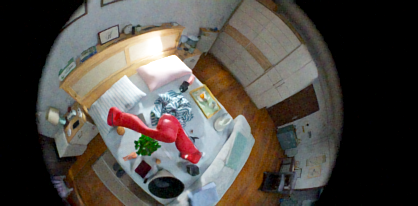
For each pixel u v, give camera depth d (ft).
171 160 2.921
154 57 3.753
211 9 3.128
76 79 1.279
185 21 3.363
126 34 1.900
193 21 3.629
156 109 3.089
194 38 4.426
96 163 2.886
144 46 2.843
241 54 6.234
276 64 4.478
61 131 1.264
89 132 2.605
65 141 1.310
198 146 3.382
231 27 5.098
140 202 3.035
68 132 1.501
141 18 1.920
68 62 0.755
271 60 4.647
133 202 2.889
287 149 8.216
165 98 3.181
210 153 3.442
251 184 5.398
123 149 2.494
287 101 6.433
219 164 2.953
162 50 3.792
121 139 2.576
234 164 3.111
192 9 2.709
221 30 5.776
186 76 4.259
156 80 3.303
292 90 4.381
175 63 3.801
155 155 2.811
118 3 0.756
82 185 1.779
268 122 8.574
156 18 2.329
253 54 5.482
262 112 8.594
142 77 3.314
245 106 7.679
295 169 4.782
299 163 4.700
